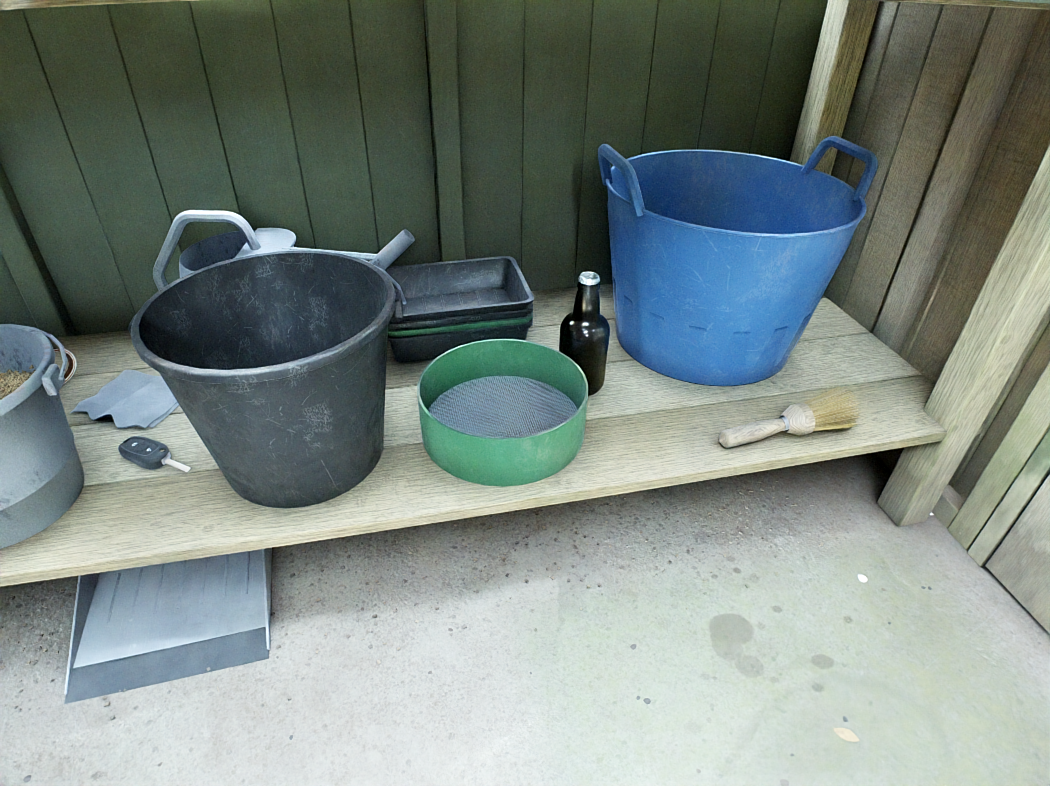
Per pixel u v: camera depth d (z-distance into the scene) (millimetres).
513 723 725
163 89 919
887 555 928
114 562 665
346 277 782
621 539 950
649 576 896
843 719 727
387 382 933
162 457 775
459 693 753
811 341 1044
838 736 713
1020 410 853
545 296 1157
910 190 995
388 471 781
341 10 912
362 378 667
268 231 942
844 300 1185
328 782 668
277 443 648
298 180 1042
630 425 860
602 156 876
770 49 1083
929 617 842
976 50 846
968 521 923
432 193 1105
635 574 898
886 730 718
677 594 872
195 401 612
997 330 764
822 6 1056
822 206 956
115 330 1121
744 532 963
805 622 836
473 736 712
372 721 724
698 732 718
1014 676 770
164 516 714
